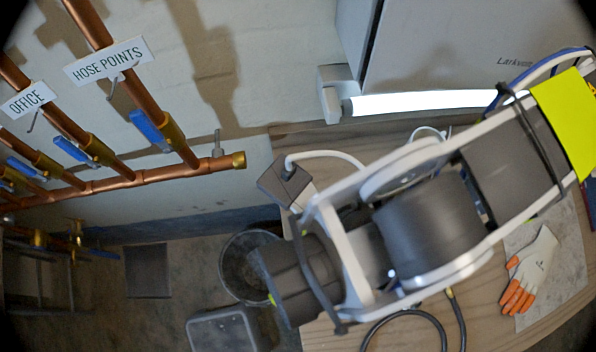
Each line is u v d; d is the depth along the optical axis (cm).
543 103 13.5
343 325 14.7
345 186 14.6
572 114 12.9
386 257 19.3
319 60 40.5
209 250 142.0
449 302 50.0
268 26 32.7
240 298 111.1
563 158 12.7
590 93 12.9
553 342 115.2
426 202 12.8
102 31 19.1
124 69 23.2
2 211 46.6
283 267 17.1
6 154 39.0
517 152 13.5
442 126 62.3
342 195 15.9
